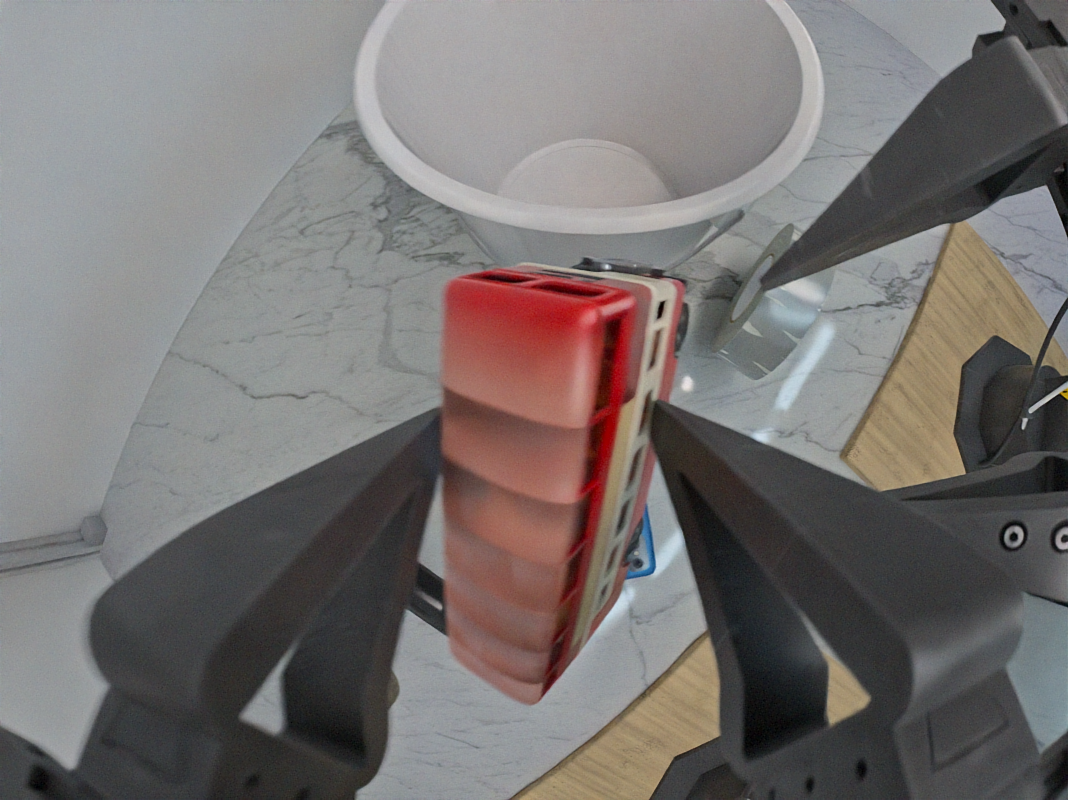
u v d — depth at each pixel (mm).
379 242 476
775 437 409
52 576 390
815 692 53
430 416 90
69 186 250
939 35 351
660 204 179
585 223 179
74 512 451
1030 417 269
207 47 285
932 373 375
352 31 414
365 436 458
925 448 369
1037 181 52
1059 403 253
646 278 92
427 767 415
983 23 271
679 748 372
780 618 60
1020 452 290
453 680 424
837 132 425
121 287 380
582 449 70
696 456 73
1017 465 63
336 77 454
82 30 163
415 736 421
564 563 79
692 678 380
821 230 72
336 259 481
